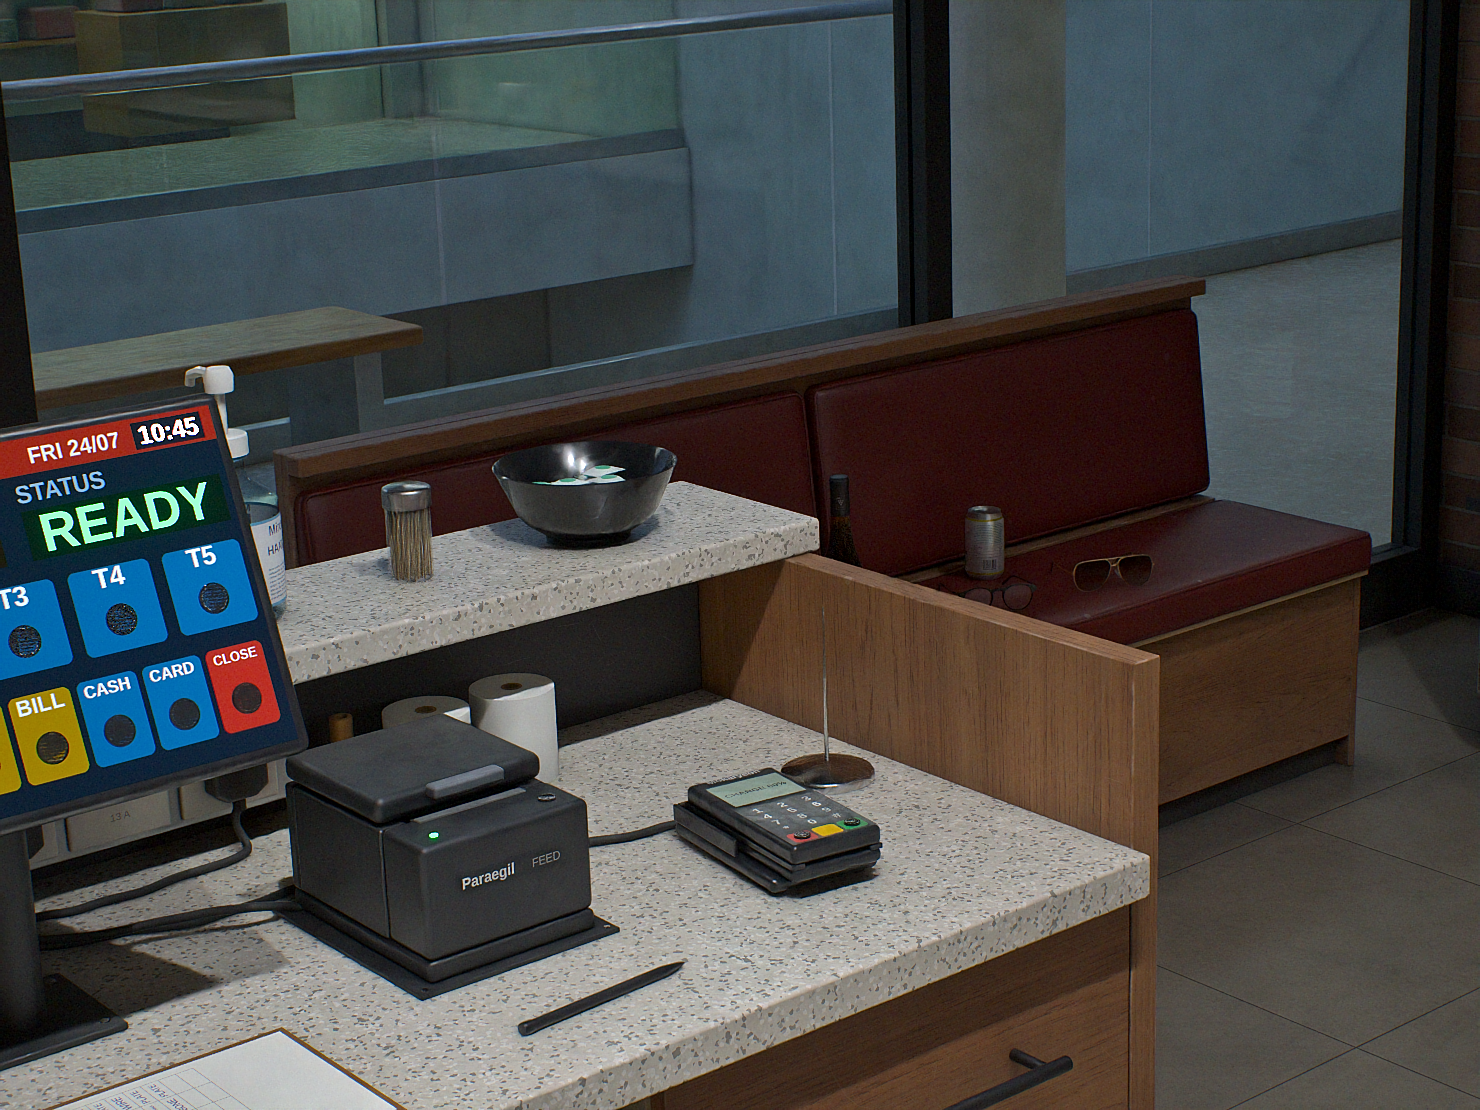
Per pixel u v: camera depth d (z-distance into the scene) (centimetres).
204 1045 175.3
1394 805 457.0
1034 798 210.7
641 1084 172.7
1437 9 530.5
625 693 238.0
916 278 456.8
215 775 170.7
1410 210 545.5
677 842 207.1
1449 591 562.7
